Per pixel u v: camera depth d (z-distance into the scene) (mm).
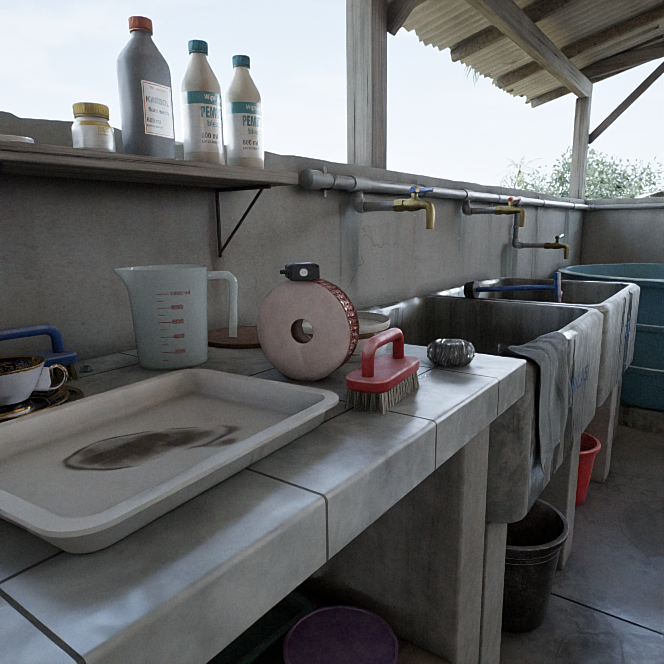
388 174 1612
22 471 463
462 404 640
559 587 1541
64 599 307
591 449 1921
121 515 340
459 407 632
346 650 829
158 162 768
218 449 503
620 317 1688
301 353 732
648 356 2644
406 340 1674
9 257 779
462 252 2128
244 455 459
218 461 417
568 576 1589
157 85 814
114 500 411
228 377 653
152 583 320
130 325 952
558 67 3053
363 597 969
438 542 855
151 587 317
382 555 927
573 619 1416
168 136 841
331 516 430
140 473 456
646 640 1342
